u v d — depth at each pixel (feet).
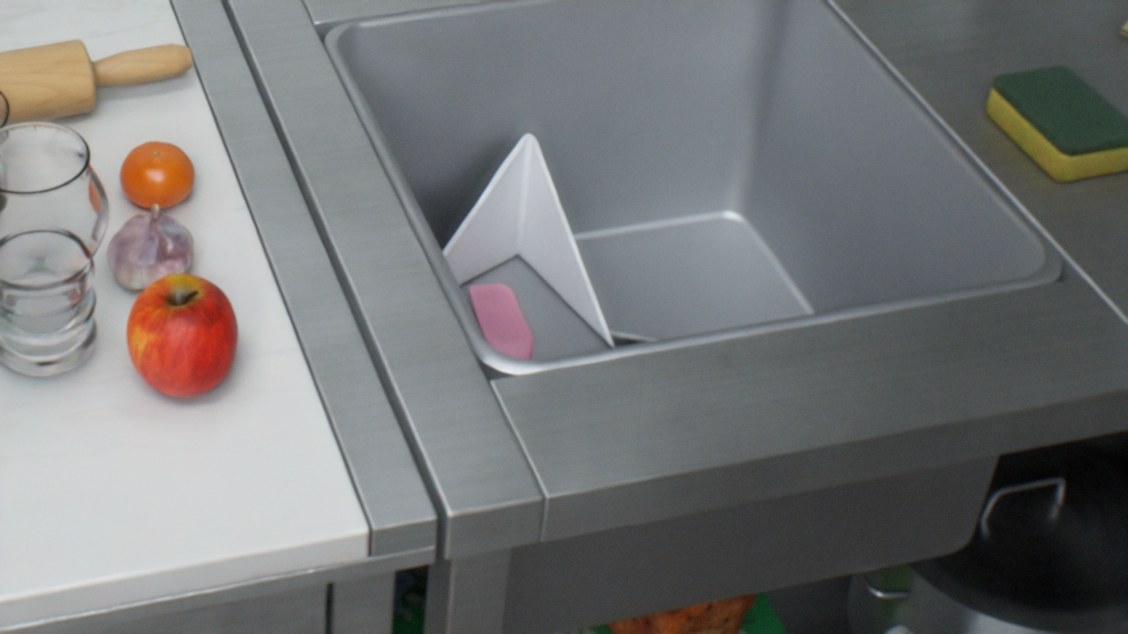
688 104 5.407
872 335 3.982
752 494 3.746
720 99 5.425
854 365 3.906
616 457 3.688
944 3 5.080
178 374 3.722
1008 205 4.351
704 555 4.371
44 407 3.801
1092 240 4.246
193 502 3.590
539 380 3.868
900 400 3.821
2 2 5.079
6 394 3.832
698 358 3.923
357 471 3.657
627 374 3.883
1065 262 4.205
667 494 3.683
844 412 3.792
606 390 3.844
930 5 5.072
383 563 3.593
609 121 5.369
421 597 6.240
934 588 5.600
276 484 3.628
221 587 3.524
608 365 3.905
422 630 6.127
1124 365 3.907
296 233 4.263
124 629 3.569
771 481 3.738
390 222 4.296
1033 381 3.867
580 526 3.673
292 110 4.662
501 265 5.467
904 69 4.816
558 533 3.668
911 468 3.823
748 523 4.344
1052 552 5.655
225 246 4.224
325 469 3.661
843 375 3.881
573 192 5.479
